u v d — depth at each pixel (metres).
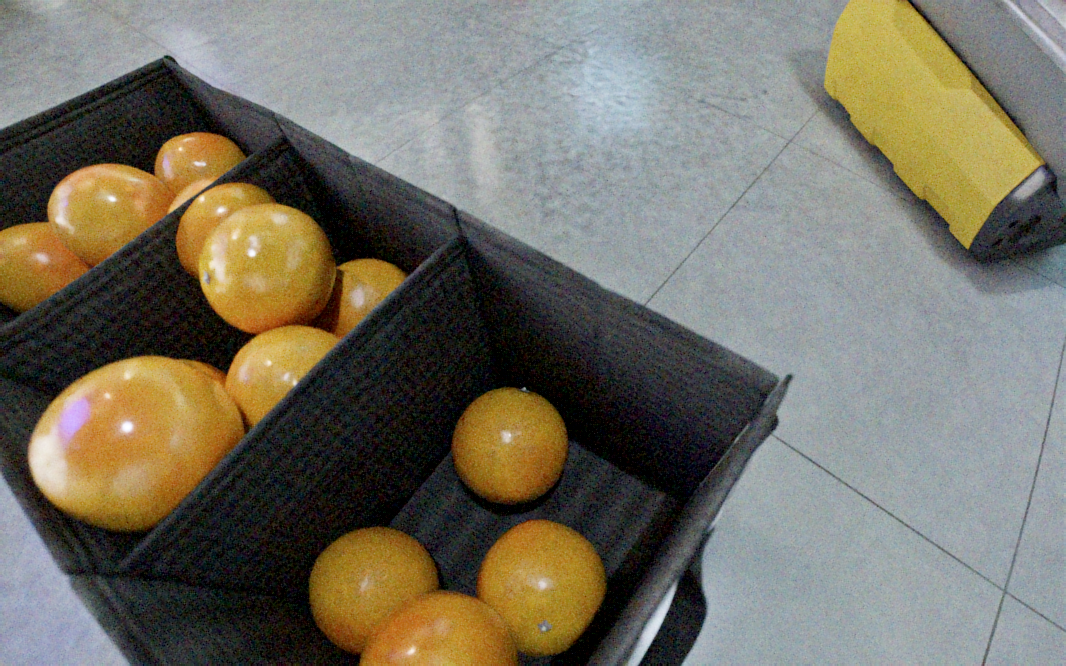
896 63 0.505
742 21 0.801
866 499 0.377
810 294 0.482
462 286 0.292
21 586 0.333
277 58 0.751
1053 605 0.329
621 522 0.368
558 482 0.383
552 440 0.328
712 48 0.741
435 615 0.226
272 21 0.832
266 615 0.243
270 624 0.237
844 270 0.499
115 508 0.174
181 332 0.324
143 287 0.285
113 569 0.174
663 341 0.226
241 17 0.849
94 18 0.865
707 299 0.477
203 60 0.761
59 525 0.171
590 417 0.364
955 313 0.473
